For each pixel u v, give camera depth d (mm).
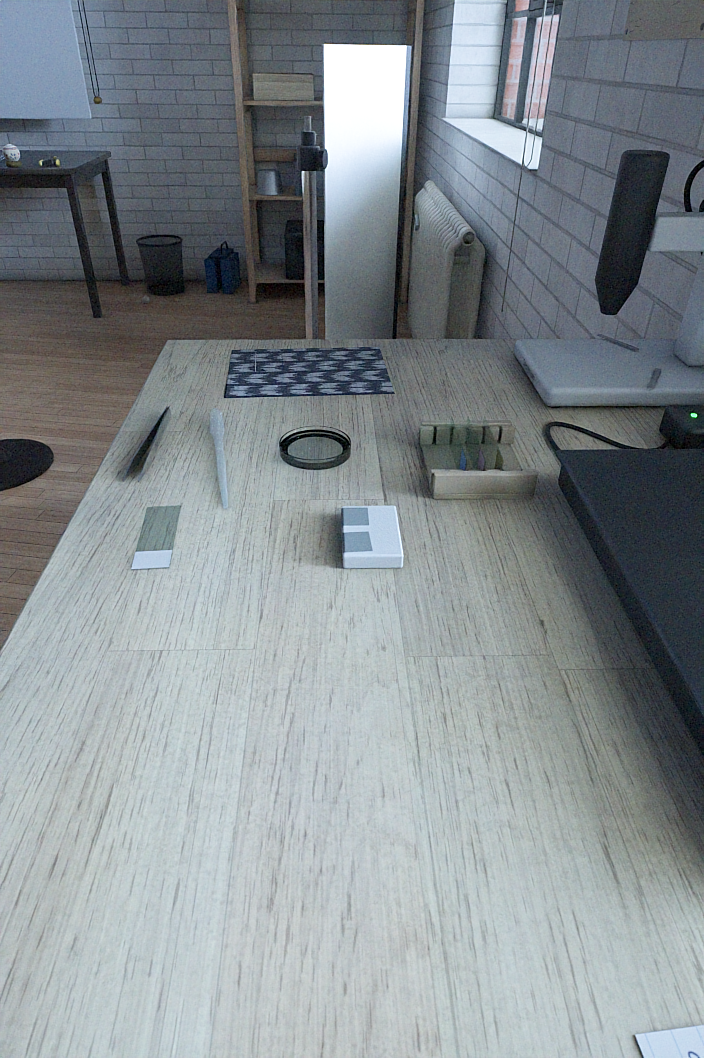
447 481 506
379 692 360
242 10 3393
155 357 3150
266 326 3517
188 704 352
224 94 3647
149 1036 234
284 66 3581
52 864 283
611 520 432
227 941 259
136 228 4024
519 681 367
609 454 503
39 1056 229
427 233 2409
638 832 296
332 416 632
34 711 348
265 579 436
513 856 287
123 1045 231
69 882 277
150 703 353
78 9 3420
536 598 423
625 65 1135
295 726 341
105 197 3923
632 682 367
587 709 352
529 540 473
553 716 348
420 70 3567
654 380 646
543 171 1567
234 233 4055
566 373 665
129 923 264
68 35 3341
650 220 600
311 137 1549
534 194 1636
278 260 4152
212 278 3940
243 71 3540
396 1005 242
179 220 4005
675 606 366
